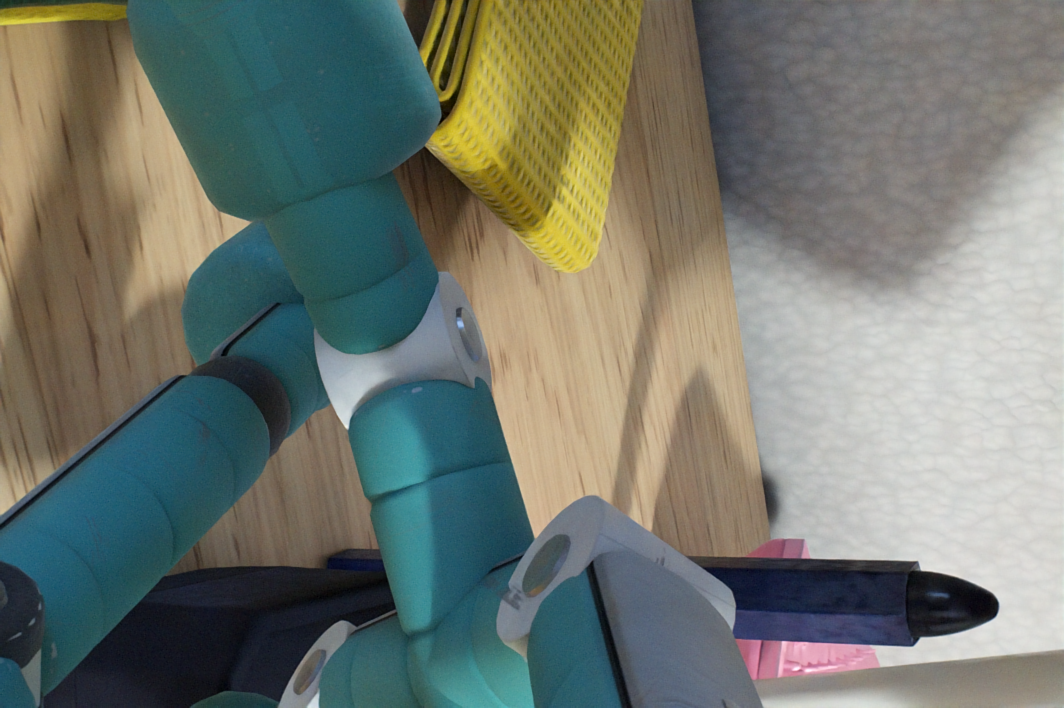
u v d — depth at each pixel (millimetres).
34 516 154
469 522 152
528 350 384
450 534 152
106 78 263
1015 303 483
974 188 478
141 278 268
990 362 491
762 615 270
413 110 152
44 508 156
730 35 496
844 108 487
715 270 488
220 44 143
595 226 368
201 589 248
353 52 147
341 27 146
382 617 170
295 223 150
